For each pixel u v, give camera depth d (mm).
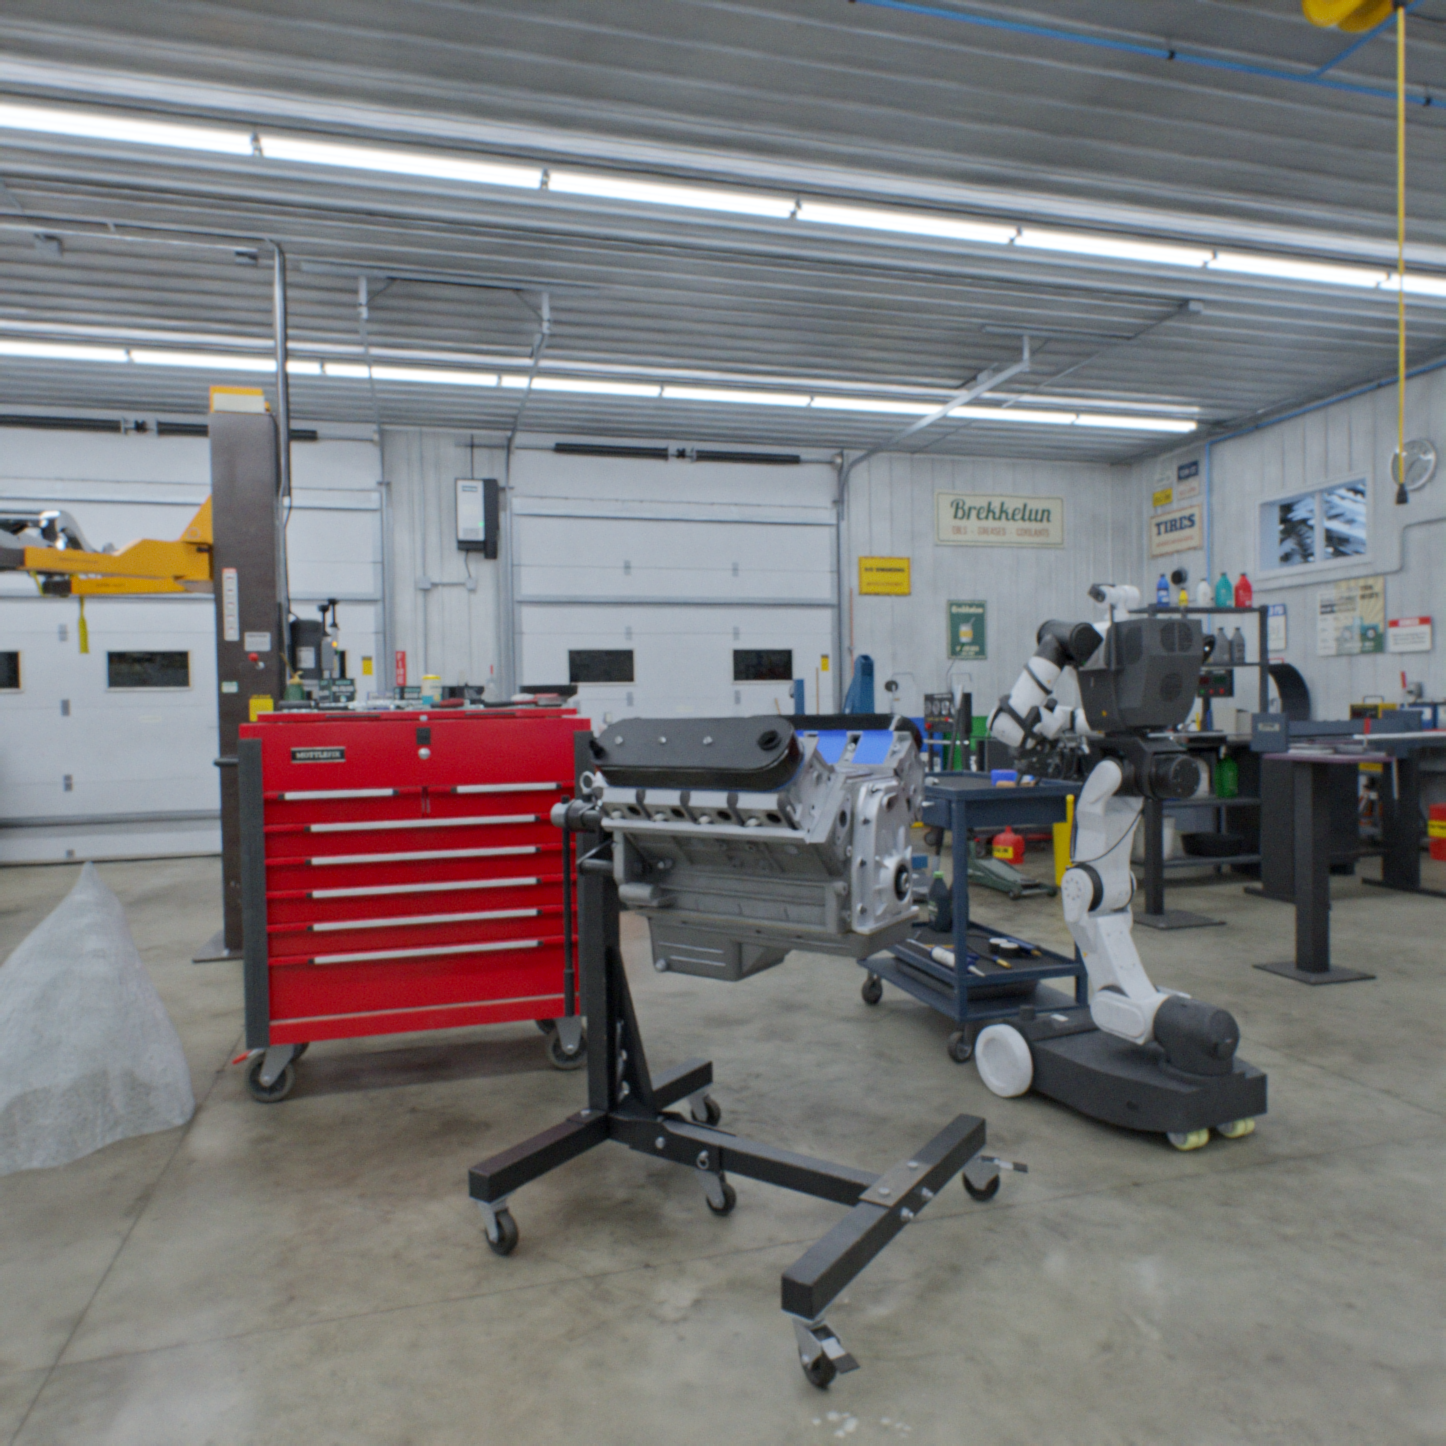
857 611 10243
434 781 3170
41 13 3690
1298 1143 2706
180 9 3682
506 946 3234
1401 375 3137
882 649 10325
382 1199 2488
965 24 3842
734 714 9839
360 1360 1870
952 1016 3345
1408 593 8019
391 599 9024
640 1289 2082
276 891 3070
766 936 2150
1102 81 4211
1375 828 7819
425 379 7569
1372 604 8302
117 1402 1767
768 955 2240
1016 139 4629
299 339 6931
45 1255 2256
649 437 9611
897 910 2093
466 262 5798
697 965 2261
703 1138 2376
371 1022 3132
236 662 5051
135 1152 2782
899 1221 2052
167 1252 2260
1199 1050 2684
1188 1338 1890
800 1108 3002
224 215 5203
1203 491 10092
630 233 5459
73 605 8314
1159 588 6389
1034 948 3600
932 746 8337
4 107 4178
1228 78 4203
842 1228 1948
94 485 8340
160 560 4802
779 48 3962
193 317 6526
